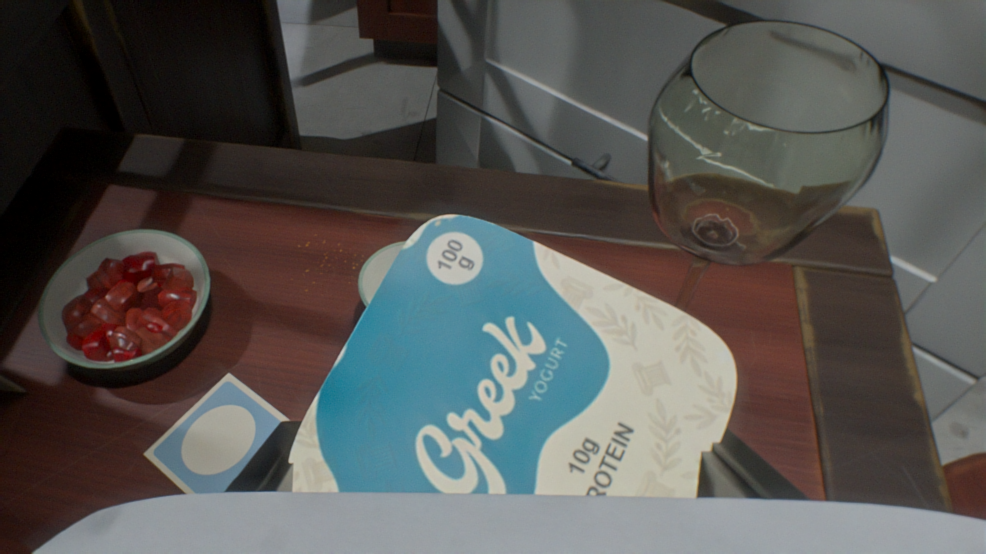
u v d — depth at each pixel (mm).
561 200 532
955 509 646
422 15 1670
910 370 427
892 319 448
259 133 1423
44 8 738
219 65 1201
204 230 548
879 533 65
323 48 1904
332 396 132
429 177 558
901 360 432
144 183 584
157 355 450
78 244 551
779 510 70
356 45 1899
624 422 127
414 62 1834
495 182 549
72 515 422
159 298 490
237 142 1321
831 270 475
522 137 1088
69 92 823
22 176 765
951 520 67
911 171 717
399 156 1635
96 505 425
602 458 125
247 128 1358
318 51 1899
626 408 127
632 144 943
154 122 973
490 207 534
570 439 126
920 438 403
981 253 708
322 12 2004
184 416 454
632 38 858
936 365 812
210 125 1199
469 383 131
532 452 126
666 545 64
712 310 465
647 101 895
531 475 125
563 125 1012
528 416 128
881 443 403
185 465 434
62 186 590
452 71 1114
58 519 422
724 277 479
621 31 864
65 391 474
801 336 448
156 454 440
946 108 663
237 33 1255
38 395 474
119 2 855
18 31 706
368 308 137
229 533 71
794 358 440
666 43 830
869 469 395
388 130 1691
